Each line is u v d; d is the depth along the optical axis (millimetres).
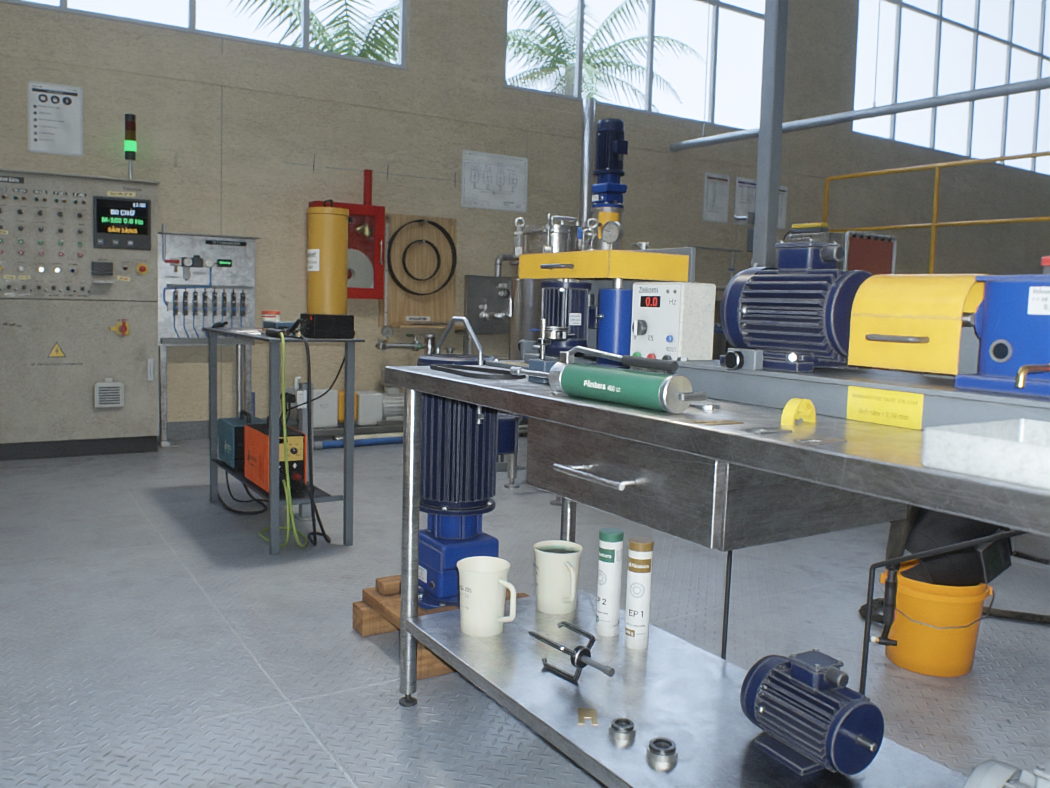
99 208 4902
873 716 1365
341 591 2852
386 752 1840
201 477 4549
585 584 3003
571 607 2096
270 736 1888
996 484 812
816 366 1419
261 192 5822
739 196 8149
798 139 8504
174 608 2640
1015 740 1951
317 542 3414
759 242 5045
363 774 1750
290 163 5901
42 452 4910
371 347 6355
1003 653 2466
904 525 2314
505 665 1776
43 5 5057
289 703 2048
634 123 7418
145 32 5338
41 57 5047
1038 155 6868
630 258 1804
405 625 2035
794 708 1396
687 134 7735
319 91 5953
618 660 1818
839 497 1292
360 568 3103
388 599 2455
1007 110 10470
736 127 8097
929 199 9732
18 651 2274
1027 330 1092
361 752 1836
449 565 2331
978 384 1134
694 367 1522
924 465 885
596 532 3698
